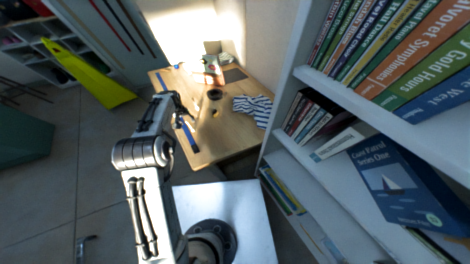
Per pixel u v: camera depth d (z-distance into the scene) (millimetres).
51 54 2015
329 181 364
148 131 260
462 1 102
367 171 341
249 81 980
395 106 168
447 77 126
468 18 104
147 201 220
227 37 1034
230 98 890
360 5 148
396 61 147
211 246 364
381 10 138
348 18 162
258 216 546
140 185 213
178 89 968
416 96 149
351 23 162
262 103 743
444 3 108
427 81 136
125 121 1834
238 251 489
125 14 1398
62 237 1140
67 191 1350
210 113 825
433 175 238
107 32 1487
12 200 1327
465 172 134
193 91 948
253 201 577
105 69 2350
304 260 992
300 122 360
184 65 1112
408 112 161
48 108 2056
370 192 341
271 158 725
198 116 816
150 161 216
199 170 1406
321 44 203
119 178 1399
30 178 1445
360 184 357
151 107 330
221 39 1135
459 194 334
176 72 1090
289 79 266
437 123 164
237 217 547
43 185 1396
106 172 1442
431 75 132
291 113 369
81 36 1430
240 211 559
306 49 218
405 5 124
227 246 456
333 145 300
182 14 923
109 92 1735
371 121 182
